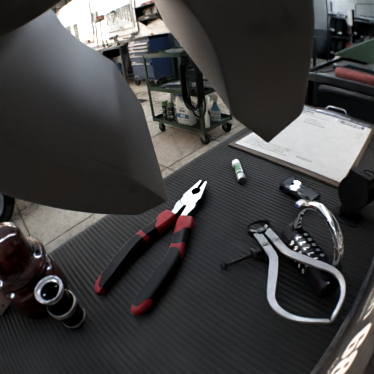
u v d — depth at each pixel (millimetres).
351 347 98
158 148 2393
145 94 4198
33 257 202
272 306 170
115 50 5282
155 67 4290
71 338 192
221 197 350
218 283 239
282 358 164
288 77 52
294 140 457
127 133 76
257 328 192
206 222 313
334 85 623
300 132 484
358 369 62
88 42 6174
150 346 188
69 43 82
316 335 174
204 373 163
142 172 73
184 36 64
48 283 190
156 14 3917
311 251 219
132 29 4801
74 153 52
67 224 1615
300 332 180
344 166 369
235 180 379
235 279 240
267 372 156
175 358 177
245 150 444
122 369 168
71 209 64
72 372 162
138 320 211
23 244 194
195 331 198
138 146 82
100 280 235
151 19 4289
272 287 189
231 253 268
